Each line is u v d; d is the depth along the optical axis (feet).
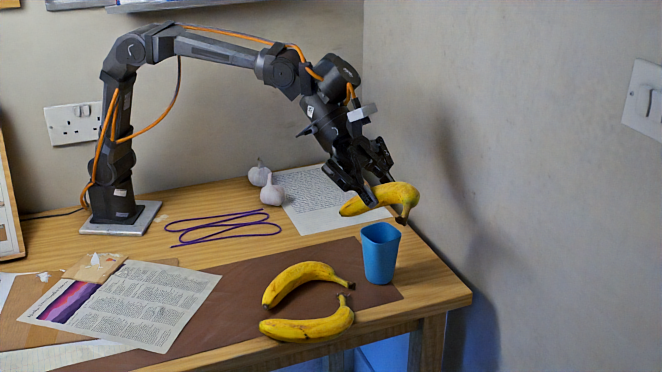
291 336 3.331
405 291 3.783
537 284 3.445
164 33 3.678
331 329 3.364
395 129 4.747
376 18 4.714
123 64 3.772
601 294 2.992
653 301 2.702
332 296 3.738
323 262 4.042
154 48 3.658
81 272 3.888
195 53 3.664
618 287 2.881
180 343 3.392
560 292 3.274
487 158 3.679
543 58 3.078
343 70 3.476
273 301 3.593
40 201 4.626
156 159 4.810
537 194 3.307
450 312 4.445
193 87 4.669
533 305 3.513
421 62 4.201
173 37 3.657
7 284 3.855
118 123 4.002
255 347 3.369
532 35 3.123
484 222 3.830
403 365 5.417
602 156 2.829
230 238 4.297
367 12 4.841
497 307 3.863
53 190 4.625
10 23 4.047
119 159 4.257
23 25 4.080
